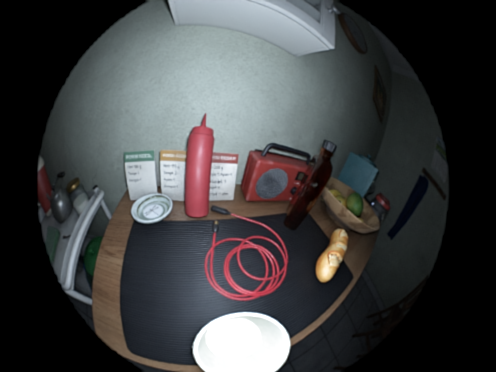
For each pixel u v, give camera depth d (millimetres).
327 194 307
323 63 206
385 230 630
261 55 187
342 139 450
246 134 324
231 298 123
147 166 212
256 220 271
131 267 105
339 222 302
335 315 430
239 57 183
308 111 324
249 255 194
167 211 199
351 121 395
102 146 171
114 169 229
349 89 280
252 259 188
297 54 176
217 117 273
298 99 291
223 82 220
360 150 571
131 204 206
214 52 160
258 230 248
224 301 118
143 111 191
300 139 385
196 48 139
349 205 294
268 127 329
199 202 214
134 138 218
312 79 250
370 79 223
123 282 77
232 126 299
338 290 131
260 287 143
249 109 282
